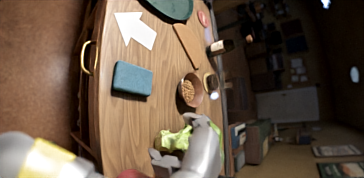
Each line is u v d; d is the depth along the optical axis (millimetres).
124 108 320
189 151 179
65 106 907
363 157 785
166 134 341
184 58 506
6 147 77
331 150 1205
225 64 3079
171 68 451
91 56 422
